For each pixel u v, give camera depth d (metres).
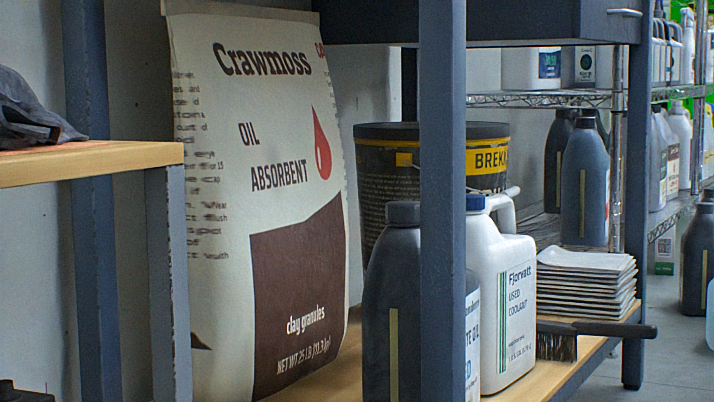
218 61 1.355
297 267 1.462
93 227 1.285
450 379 1.082
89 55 1.260
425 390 1.097
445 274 1.068
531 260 1.501
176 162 0.995
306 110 1.526
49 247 1.323
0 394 0.952
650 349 2.356
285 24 1.545
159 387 1.022
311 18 1.619
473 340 1.282
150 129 1.498
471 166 1.762
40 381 1.321
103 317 1.308
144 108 1.483
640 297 2.020
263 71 1.446
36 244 1.302
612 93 2.204
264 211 1.390
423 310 1.086
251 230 1.365
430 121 1.054
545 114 3.347
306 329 1.492
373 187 1.808
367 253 1.858
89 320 1.309
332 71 1.999
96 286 1.296
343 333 1.616
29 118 0.897
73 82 1.269
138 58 1.465
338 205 1.589
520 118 3.106
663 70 2.895
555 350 1.598
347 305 1.632
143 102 1.481
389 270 1.170
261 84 1.433
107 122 1.296
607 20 1.699
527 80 2.431
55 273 1.335
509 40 1.742
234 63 1.385
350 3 1.716
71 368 1.372
